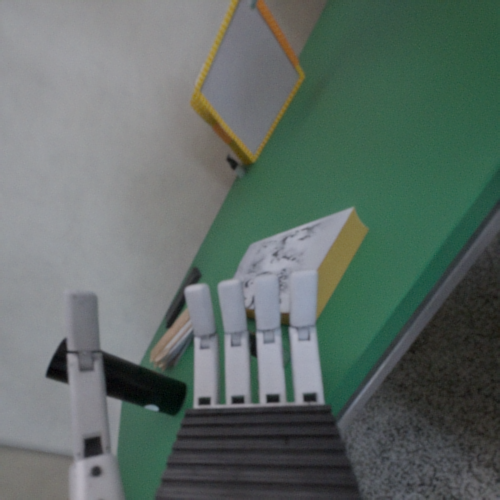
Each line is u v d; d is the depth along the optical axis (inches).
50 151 25.30
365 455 30.48
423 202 6.73
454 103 7.15
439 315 29.68
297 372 5.00
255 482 3.21
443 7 9.28
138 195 29.44
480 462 22.24
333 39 18.77
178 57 25.79
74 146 25.77
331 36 19.49
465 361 25.93
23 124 23.88
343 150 11.26
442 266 6.23
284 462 3.36
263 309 5.01
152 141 27.84
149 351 31.85
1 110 23.04
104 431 4.18
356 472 30.58
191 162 29.96
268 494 3.02
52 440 38.45
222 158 30.94
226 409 4.48
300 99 19.83
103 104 25.26
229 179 32.19
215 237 25.85
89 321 4.31
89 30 22.94
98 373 4.44
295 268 8.78
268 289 4.78
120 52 24.19
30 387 34.07
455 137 6.69
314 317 4.99
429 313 7.46
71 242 29.02
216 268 21.02
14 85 22.71
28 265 28.48
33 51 22.29
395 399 30.12
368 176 9.08
